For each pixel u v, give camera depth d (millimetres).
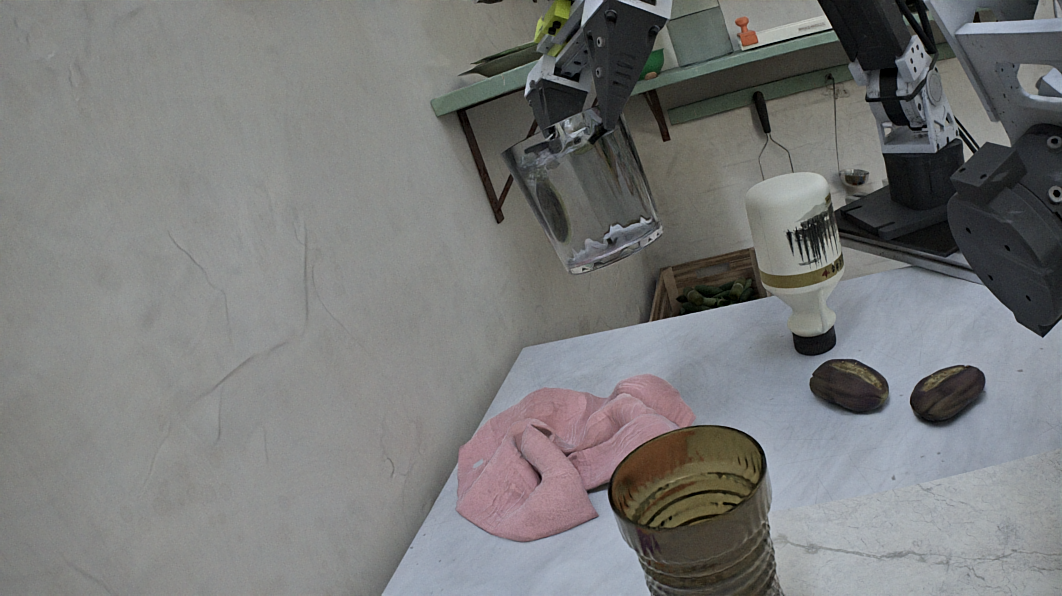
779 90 1583
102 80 340
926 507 347
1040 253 167
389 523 533
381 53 686
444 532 518
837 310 626
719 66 1404
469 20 958
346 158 589
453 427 670
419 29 788
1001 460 351
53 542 257
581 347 768
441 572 470
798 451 456
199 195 411
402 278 640
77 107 320
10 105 275
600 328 1264
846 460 424
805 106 1597
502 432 615
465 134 852
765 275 551
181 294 383
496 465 534
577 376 702
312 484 459
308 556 434
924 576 302
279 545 411
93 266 321
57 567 255
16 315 267
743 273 1797
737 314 703
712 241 1822
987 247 199
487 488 532
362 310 567
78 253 312
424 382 638
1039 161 176
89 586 269
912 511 350
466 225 802
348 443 509
